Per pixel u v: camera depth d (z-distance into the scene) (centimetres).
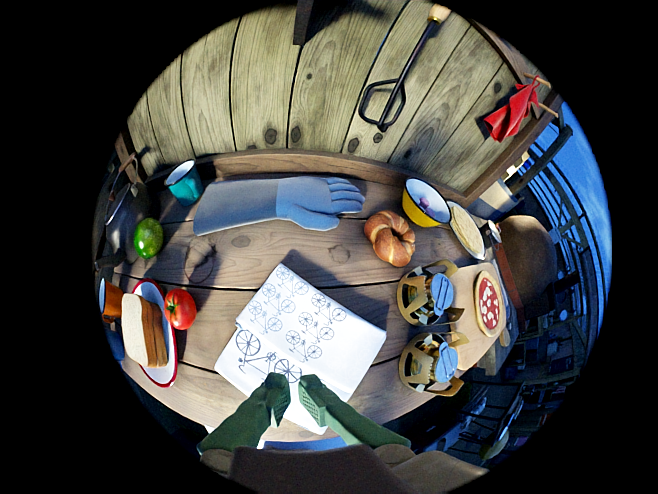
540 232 37.4
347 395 13.7
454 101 16.0
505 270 56.1
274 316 15.8
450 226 35.8
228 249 18.6
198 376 8.0
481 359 39.8
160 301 8.9
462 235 36.4
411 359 18.8
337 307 18.5
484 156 28.9
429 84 13.8
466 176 38.2
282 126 20.9
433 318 23.8
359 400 14.5
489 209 82.1
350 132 25.4
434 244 32.8
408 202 30.0
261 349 13.9
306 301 17.9
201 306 13.4
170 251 13.5
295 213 21.4
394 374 17.6
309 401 6.3
